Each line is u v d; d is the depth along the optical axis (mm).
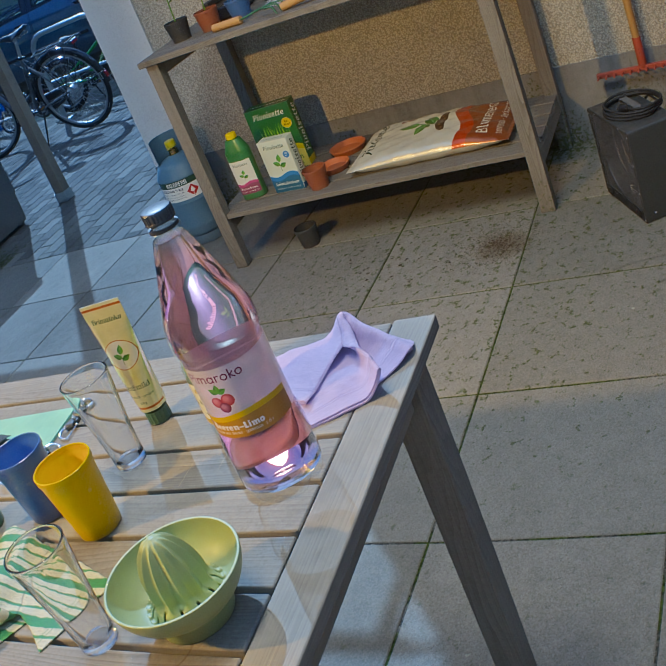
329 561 857
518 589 1718
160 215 825
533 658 1460
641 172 2608
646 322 2280
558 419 2098
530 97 3353
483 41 3292
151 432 1183
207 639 825
